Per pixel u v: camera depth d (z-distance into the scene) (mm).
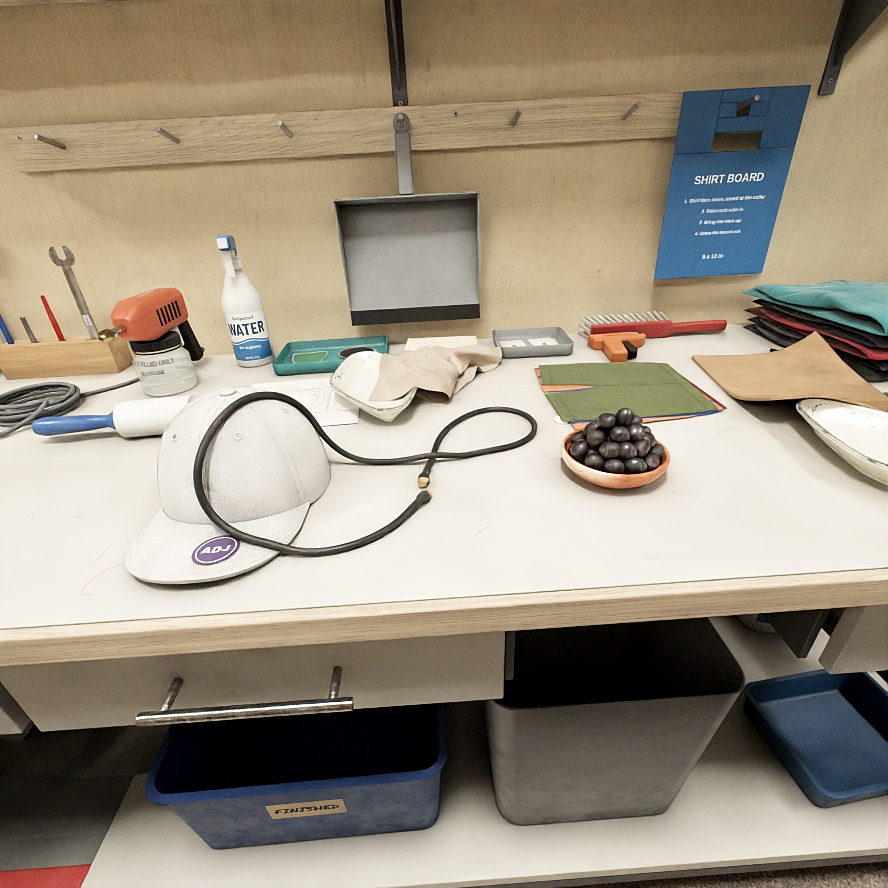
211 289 1009
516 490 534
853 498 492
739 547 437
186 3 787
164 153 870
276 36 812
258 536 462
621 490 524
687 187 907
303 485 511
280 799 722
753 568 413
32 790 911
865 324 741
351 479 571
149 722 434
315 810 750
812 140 924
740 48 849
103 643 393
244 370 943
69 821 862
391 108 852
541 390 781
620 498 511
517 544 455
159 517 501
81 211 927
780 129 868
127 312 745
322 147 877
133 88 838
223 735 920
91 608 410
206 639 396
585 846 793
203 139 862
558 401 725
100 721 500
